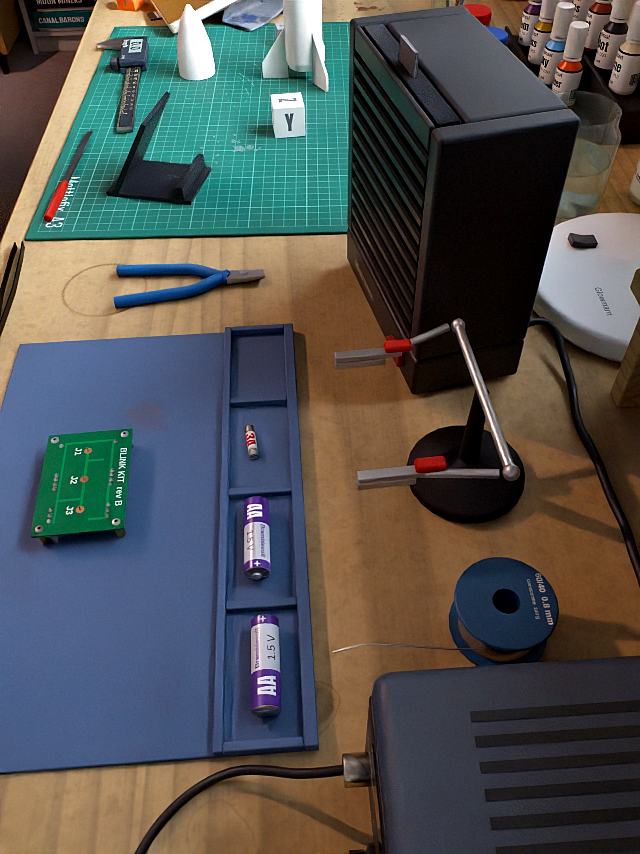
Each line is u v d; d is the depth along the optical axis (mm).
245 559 405
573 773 261
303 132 729
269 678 358
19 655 382
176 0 914
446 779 260
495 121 370
